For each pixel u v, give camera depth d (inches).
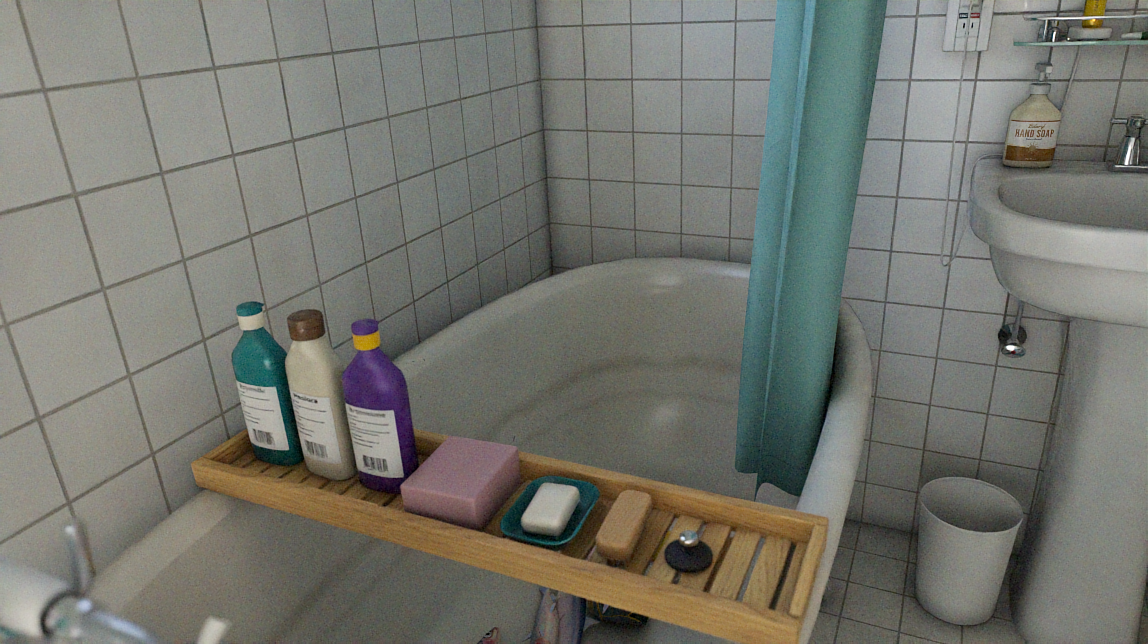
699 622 28.07
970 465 65.50
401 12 51.10
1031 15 52.40
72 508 35.20
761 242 44.42
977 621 59.60
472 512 32.63
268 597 40.07
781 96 41.40
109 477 36.63
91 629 13.76
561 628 50.42
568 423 65.79
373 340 33.93
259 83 41.57
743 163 64.05
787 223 40.84
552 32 66.68
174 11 36.66
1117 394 49.61
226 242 40.94
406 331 55.86
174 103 37.25
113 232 35.32
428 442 38.92
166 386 38.78
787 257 43.36
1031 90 51.37
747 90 61.79
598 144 68.71
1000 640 58.39
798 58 40.45
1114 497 52.18
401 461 35.55
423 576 51.79
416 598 51.01
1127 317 41.73
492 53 61.39
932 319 62.39
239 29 40.02
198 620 35.79
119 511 37.32
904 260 61.62
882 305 63.63
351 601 45.92
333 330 49.06
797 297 43.62
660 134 66.05
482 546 31.33
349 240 49.35
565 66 67.32
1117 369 48.96
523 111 66.83
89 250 34.44
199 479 37.91
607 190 69.98
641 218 69.61
